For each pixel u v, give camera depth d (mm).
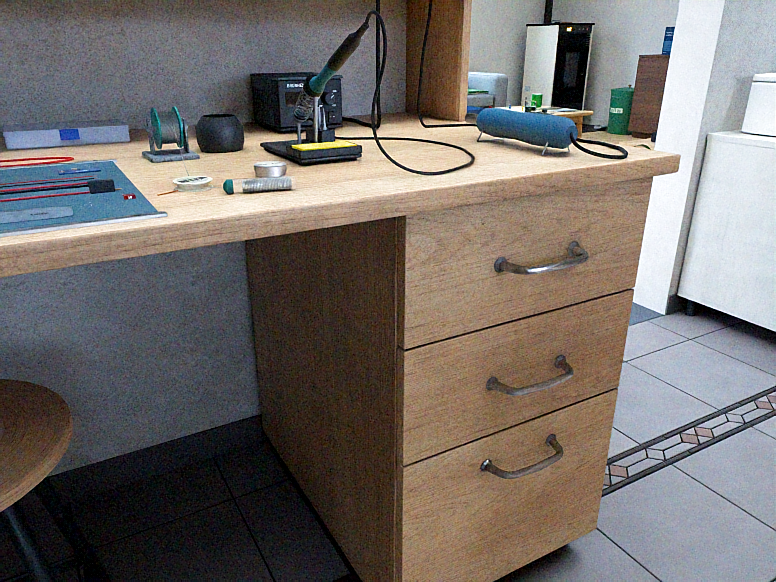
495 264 786
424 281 740
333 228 872
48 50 1032
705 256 2041
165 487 1345
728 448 1469
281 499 1307
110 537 1213
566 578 1116
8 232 513
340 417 991
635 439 1500
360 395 902
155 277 1242
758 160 1838
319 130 892
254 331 1351
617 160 826
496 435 902
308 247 971
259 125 1179
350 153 822
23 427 729
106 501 1306
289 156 823
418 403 802
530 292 838
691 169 1983
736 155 1891
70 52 1047
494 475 931
